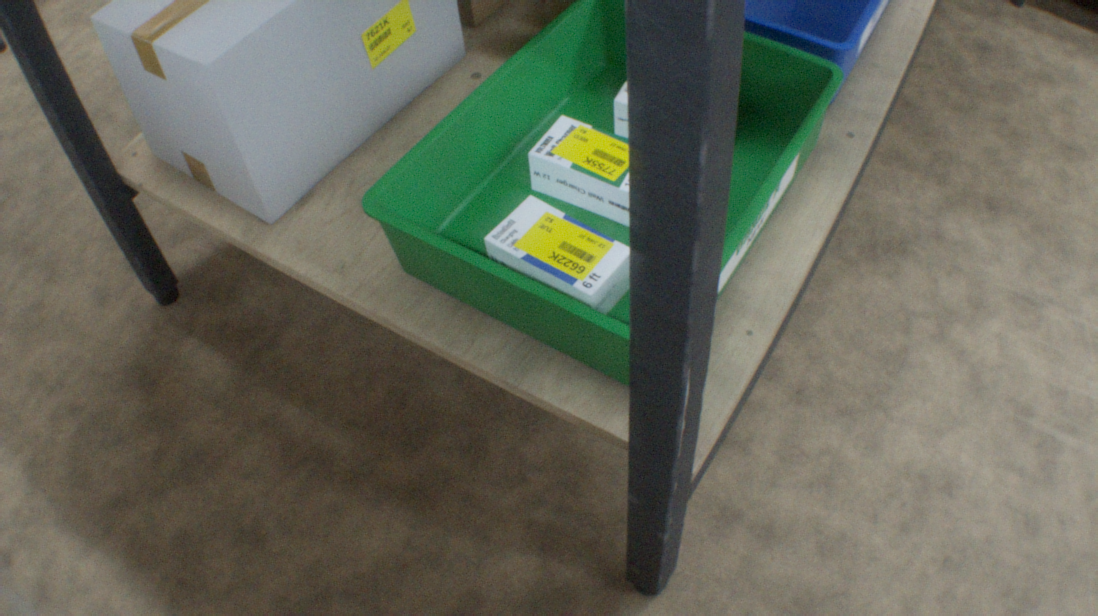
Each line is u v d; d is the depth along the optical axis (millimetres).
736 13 342
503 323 801
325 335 1115
